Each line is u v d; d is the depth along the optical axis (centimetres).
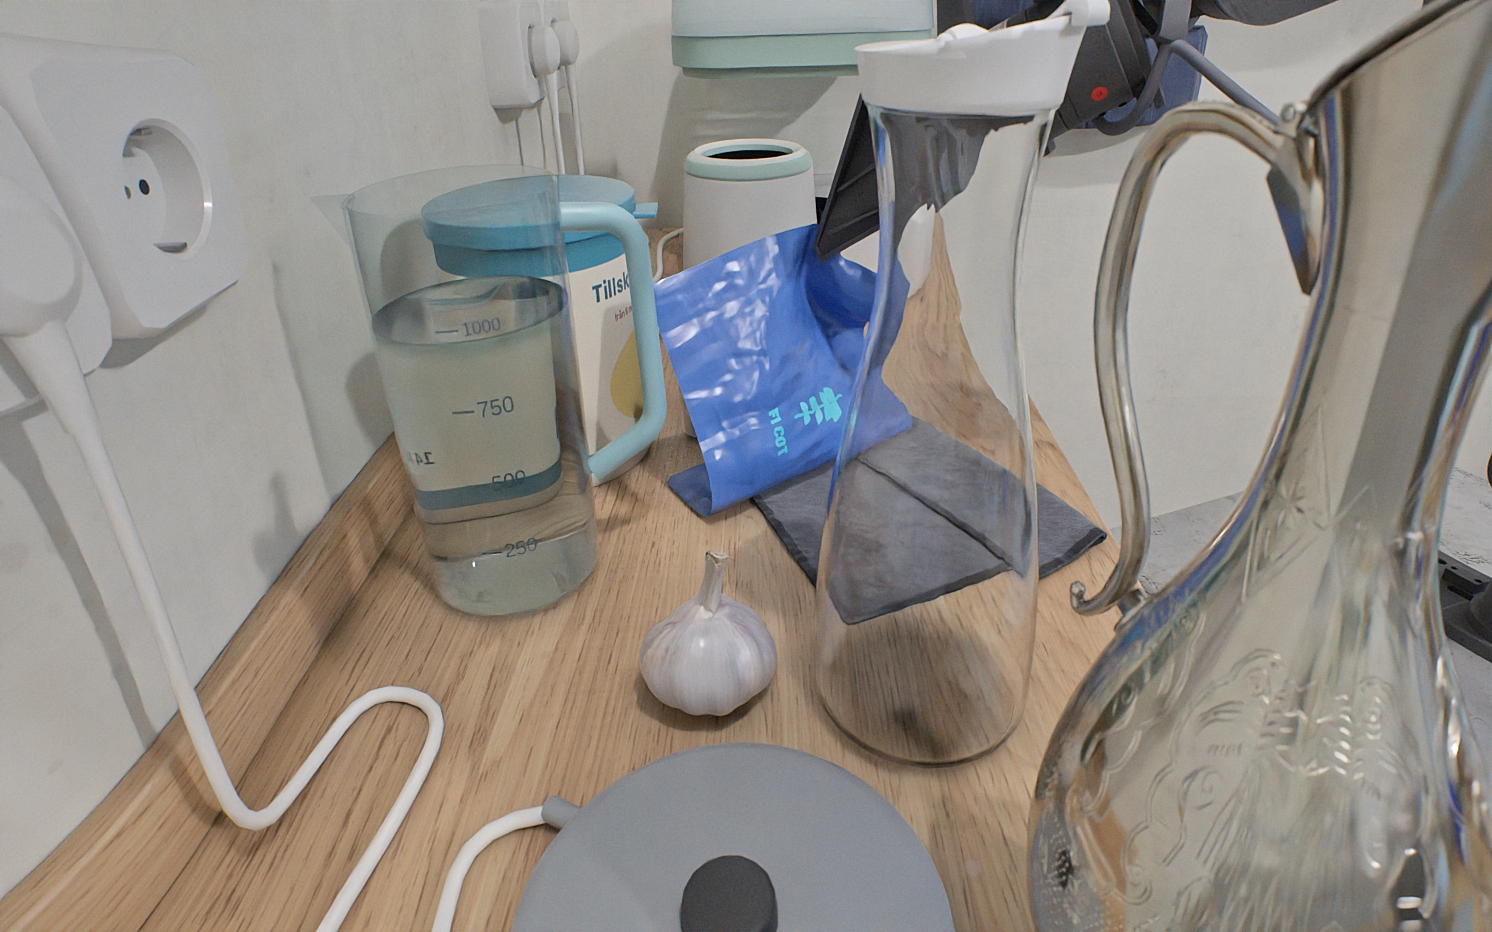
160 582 32.9
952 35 26.4
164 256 28.7
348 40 48.6
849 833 31.0
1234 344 120.4
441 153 63.2
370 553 48.4
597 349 52.4
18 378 23.4
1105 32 39.5
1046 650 41.4
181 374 34.4
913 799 34.3
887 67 25.6
